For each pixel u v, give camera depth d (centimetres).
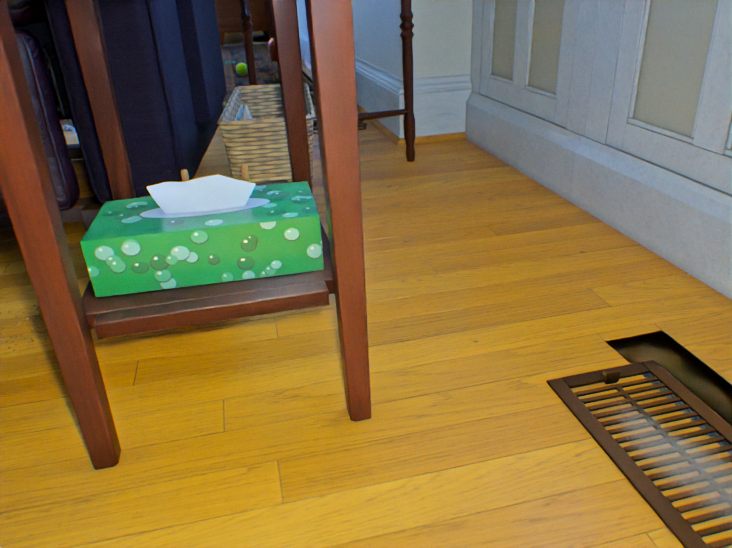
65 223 122.3
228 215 59.2
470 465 56.9
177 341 79.2
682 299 83.5
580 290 87.2
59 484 56.7
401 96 163.1
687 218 89.2
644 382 66.7
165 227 56.9
